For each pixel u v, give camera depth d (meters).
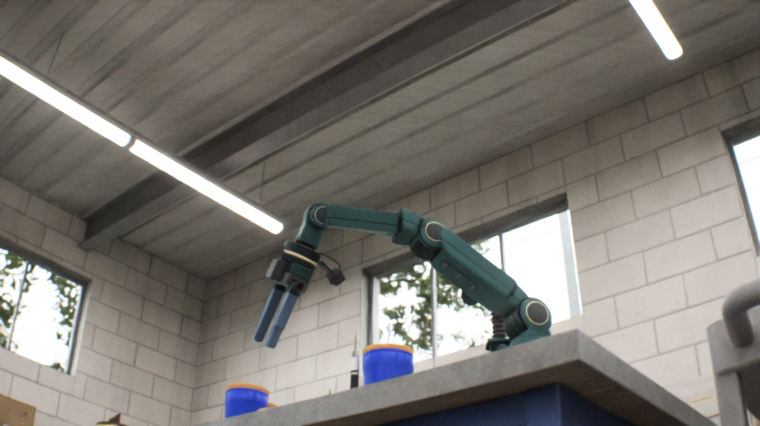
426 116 4.582
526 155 4.784
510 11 3.509
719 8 3.739
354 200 5.422
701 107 4.075
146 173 5.134
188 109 4.555
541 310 1.297
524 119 4.595
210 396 5.769
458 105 4.526
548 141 4.715
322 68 4.241
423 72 4.281
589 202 4.315
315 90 4.327
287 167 5.080
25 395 4.701
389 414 0.938
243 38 4.043
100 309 5.490
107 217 5.451
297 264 1.275
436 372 0.880
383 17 3.889
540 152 4.718
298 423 0.987
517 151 4.848
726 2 3.697
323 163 5.002
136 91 4.371
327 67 4.223
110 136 4.009
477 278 1.303
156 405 5.595
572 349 0.779
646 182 4.116
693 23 3.848
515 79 4.320
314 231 1.315
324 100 4.221
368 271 5.326
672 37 3.367
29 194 5.288
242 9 3.859
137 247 5.994
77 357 5.184
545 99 4.439
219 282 6.356
